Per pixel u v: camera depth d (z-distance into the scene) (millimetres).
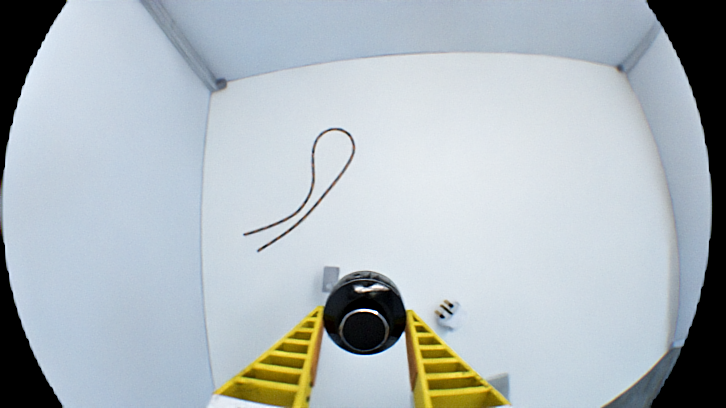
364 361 423
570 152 489
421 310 438
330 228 477
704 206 282
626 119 503
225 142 528
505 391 384
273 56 520
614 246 437
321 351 430
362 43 518
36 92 132
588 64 544
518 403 385
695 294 286
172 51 405
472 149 499
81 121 219
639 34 379
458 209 474
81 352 177
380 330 144
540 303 426
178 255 407
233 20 410
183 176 447
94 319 213
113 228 273
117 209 283
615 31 411
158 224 366
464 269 450
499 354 411
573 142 493
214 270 469
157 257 354
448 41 523
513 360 406
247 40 464
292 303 451
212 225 489
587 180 473
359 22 463
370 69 551
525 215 465
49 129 168
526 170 484
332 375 419
